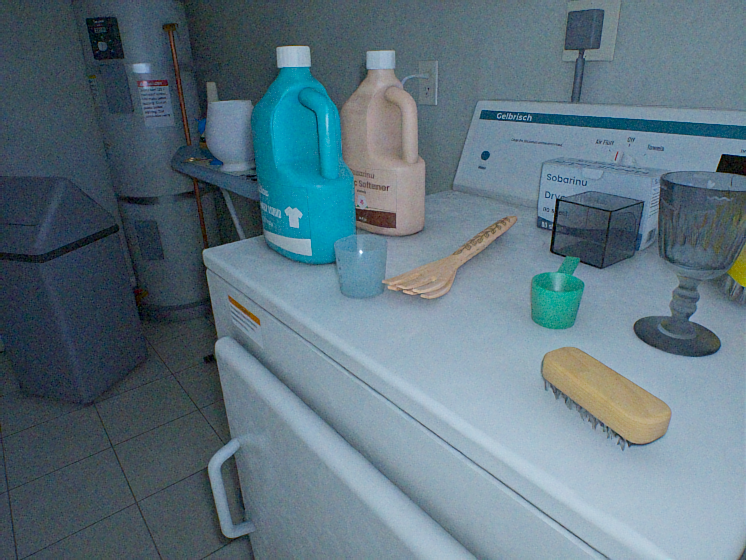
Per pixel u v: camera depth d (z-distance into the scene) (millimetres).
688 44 830
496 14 1103
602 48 939
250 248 719
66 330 1711
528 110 915
